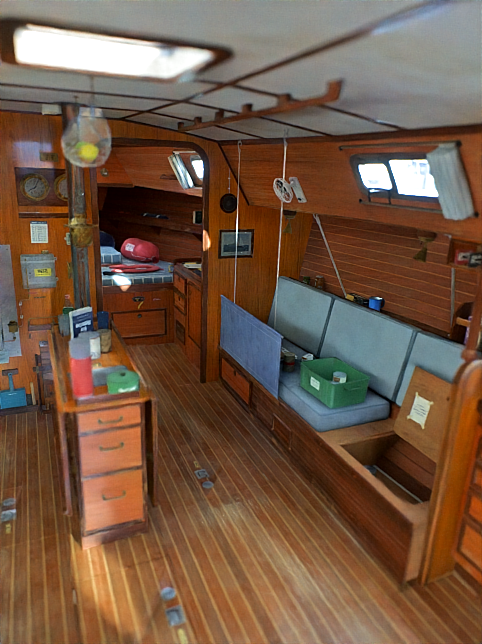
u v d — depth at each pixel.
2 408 3.389
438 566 2.093
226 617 1.899
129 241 5.276
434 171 1.955
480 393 1.865
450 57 1.127
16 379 3.374
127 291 4.500
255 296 3.928
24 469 2.763
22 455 2.895
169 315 4.751
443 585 2.089
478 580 1.966
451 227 2.211
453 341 2.588
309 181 2.956
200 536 2.312
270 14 0.947
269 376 3.055
